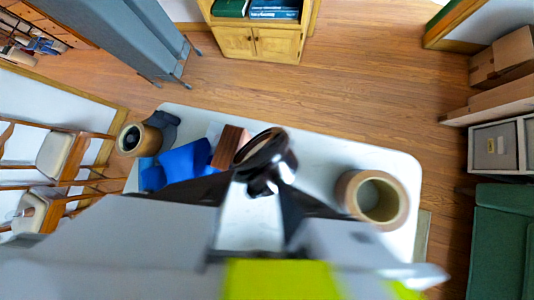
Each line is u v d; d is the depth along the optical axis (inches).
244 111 44.57
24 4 42.22
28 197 29.16
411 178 9.00
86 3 21.72
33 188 30.83
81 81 63.94
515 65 26.24
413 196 8.78
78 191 44.38
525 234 19.13
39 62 77.79
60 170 30.10
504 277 19.90
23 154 31.51
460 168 31.68
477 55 33.94
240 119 12.01
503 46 28.22
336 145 10.24
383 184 8.25
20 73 27.96
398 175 9.17
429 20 40.31
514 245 19.88
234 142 8.61
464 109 29.13
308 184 10.04
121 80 58.27
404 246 8.33
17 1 41.75
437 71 36.98
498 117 25.95
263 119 42.89
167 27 37.88
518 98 20.99
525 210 19.50
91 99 41.98
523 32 25.23
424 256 29.33
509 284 19.15
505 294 19.20
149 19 33.21
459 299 26.91
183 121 13.01
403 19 41.81
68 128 38.81
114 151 50.79
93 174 47.33
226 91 47.32
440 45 36.64
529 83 23.53
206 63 51.48
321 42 44.98
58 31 56.45
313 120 40.18
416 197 8.74
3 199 29.43
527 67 25.09
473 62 34.66
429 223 30.39
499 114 25.15
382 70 39.68
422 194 32.07
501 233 21.69
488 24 28.81
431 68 37.42
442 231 29.94
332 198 9.59
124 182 47.16
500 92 27.88
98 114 45.06
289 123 41.22
